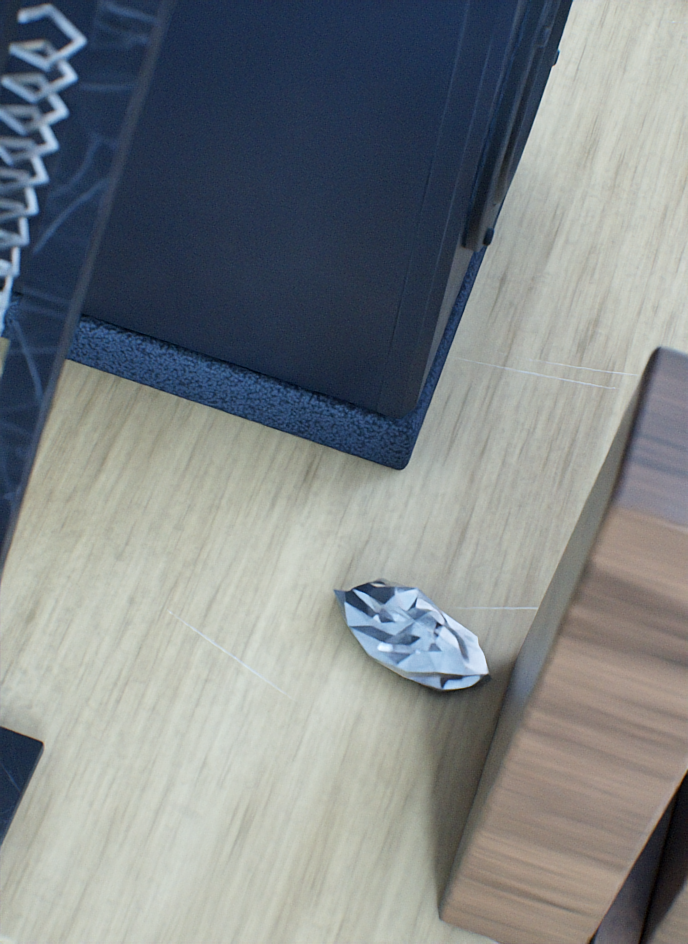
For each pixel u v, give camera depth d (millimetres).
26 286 355
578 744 481
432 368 648
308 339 613
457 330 690
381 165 538
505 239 716
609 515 419
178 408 656
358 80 514
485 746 601
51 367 367
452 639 609
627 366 691
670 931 533
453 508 648
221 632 611
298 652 611
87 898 558
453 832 584
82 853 565
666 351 439
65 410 650
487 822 519
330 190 553
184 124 550
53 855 564
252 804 581
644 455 422
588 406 679
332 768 591
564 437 670
